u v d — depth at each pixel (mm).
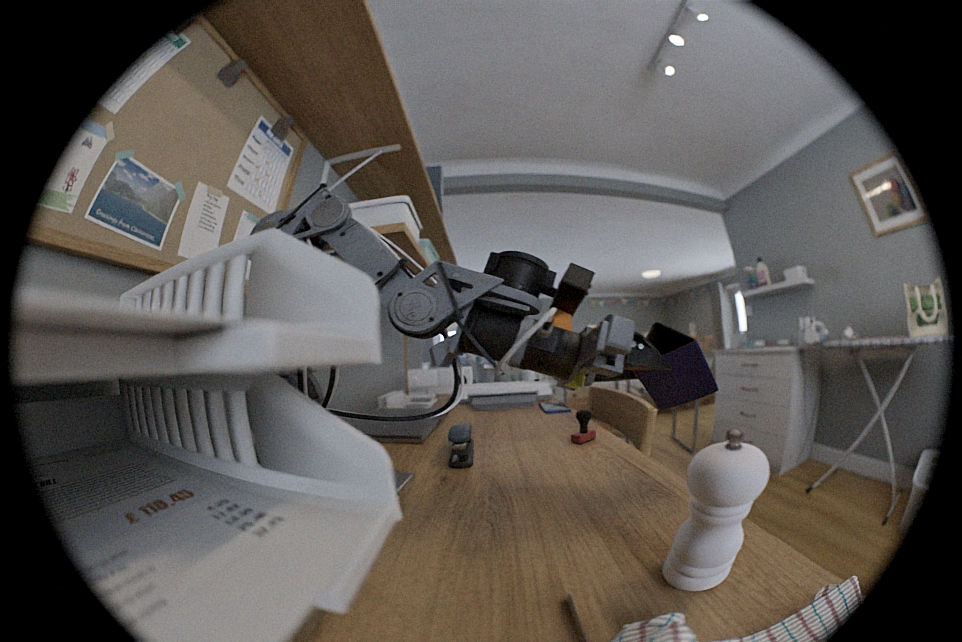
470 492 330
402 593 145
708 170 1450
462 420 757
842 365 810
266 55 173
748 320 1769
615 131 1270
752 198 1374
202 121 171
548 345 255
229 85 169
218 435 131
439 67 805
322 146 546
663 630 61
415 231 732
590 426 602
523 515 265
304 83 302
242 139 281
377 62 300
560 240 3301
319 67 269
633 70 709
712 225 2414
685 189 1720
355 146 581
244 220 359
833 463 749
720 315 4353
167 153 142
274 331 61
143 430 133
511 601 137
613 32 475
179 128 136
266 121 319
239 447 131
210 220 280
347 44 227
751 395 1365
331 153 587
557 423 659
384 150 620
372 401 995
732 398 1562
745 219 1543
